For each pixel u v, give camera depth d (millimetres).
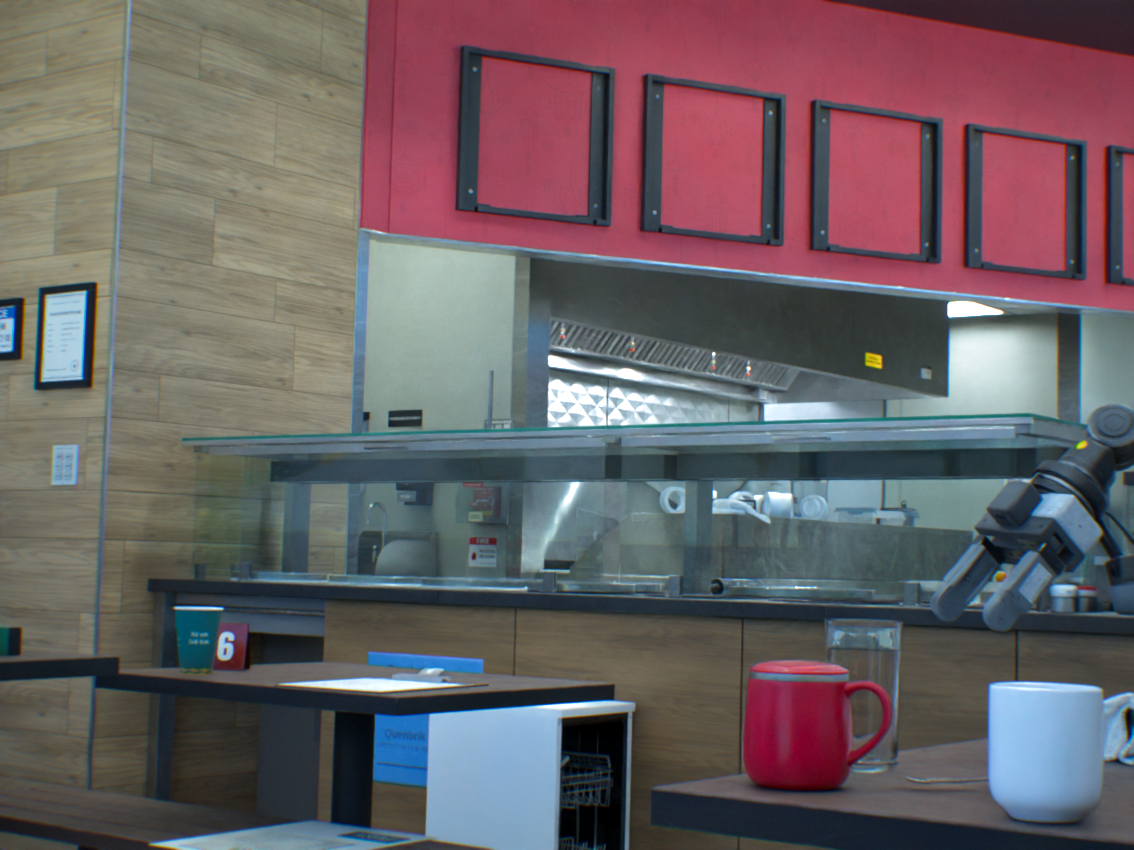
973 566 1612
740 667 4414
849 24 7513
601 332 10458
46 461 5749
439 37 6737
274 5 6208
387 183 6611
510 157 6825
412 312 8145
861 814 1408
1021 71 7875
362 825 3391
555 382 10628
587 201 6948
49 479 5732
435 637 5001
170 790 5669
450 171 6719
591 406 10901
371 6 6573
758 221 7263
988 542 1622
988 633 4041
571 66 6921
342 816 3385
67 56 5865
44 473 5750
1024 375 12495
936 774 1677
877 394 11894
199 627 3372
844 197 7443
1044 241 7864
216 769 5893
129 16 5702
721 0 7261
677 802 1509
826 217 7390
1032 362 12468
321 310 6342
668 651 4542
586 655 4691
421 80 6695
